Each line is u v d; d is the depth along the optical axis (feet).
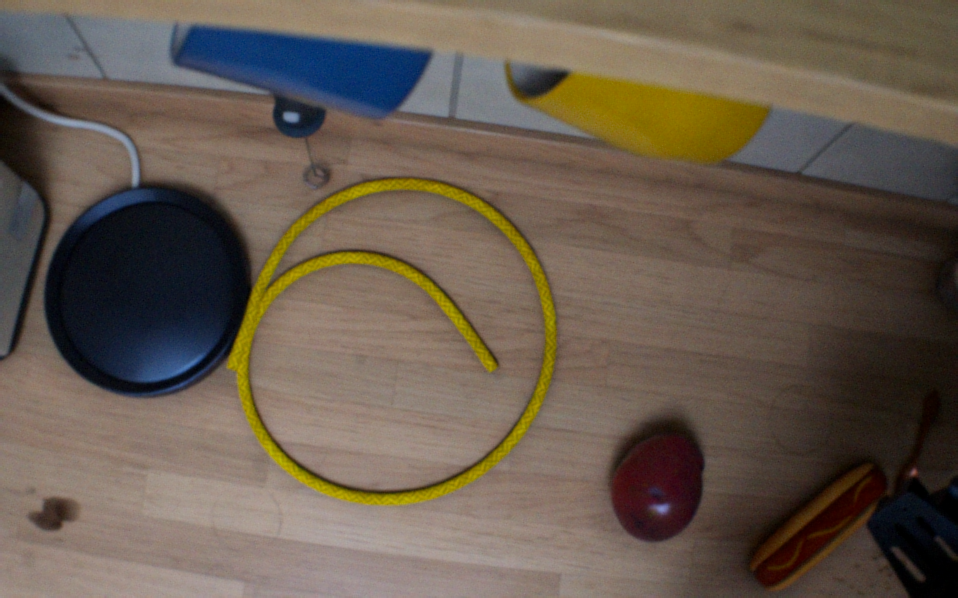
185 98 2.510
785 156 2.518
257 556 2.411
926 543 1.711
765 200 2.783
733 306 2.698
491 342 2.604
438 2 0.755
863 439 2.650
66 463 2.407
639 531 2.374
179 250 2.518
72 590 2.332
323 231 2.624
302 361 2.539
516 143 2.606
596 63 0.814
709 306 2.690
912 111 0.809
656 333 2.656
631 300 2.670
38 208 2.443
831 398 2.668
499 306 2.628
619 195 2.737
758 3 0.787
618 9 0.770
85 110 2.632
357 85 1.171
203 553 2.397
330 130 2.651
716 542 2.542
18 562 2.329
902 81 0.787
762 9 0.786
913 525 1.716
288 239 2.578
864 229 2.799
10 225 2.271
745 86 0.817
